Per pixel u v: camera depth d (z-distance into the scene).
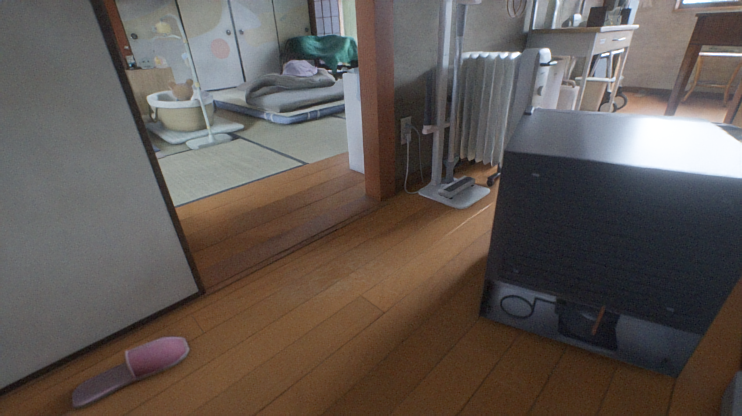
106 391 0.758
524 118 0.918
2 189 0.662
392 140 1.497
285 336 0.895
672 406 0.693
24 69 0.632
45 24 0.633
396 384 0.762
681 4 3.308
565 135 0.766
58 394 0.766
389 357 0.826
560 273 0.751
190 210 1.570
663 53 3.476
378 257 1.192
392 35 1.301
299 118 2.992
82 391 0.759
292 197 1.655
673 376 0.735
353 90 1.709
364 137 1.491
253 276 1.123
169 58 4.557
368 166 1.544
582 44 1.904
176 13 4.452
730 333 0.848
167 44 4.491
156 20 4.325
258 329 0.919
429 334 0.884
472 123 1.671
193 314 0.978
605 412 0.688
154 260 0.912
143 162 0.821
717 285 0.617
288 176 1.901
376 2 1.198
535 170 0.679
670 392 0.719
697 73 3.080
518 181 0.705
